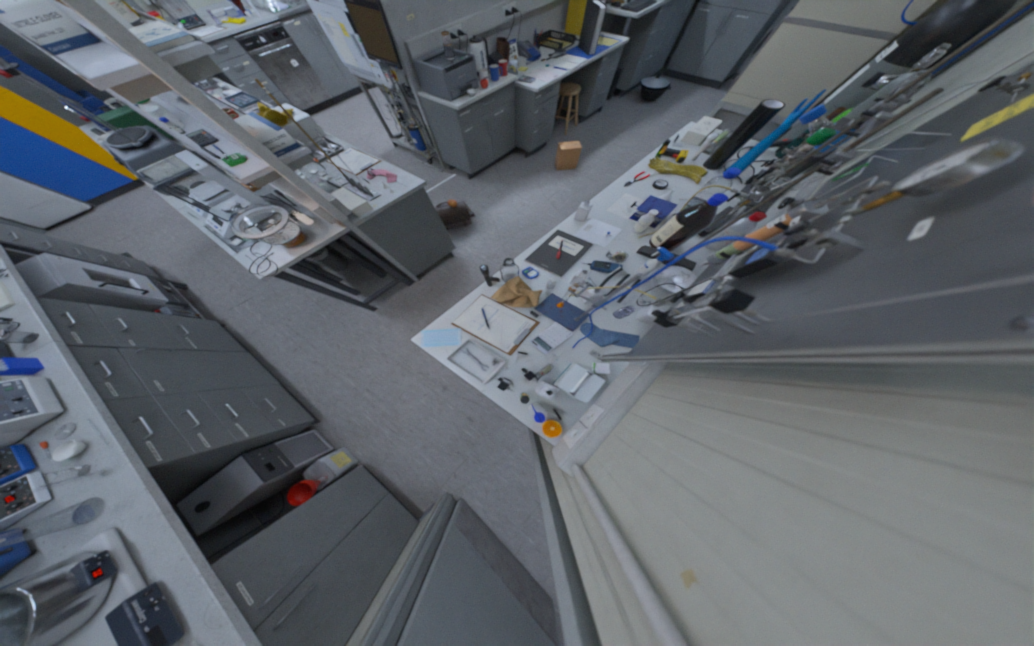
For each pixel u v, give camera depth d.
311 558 0.900
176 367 1.290
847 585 0.180
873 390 0.266
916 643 0.147
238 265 2.229
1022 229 0.177
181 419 1.067
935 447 0.202
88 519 0.755
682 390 0.524
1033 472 0.162
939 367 0.241
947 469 0.189
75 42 0.587
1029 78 0.497
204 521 1.086
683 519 0.306
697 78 3.156
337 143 1.480
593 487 0.485
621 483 0.437
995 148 0.212
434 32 1.681
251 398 1.405
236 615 0.666
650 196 1.069
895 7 0.964
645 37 2.535
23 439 0.858
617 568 0.319
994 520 0.159
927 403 0.227
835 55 1.127
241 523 1.307
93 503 0.772
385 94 2.277
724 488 0.300
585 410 0.788
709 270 0.681
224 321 1.995
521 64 2.151
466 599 0.935
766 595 0.206
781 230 0.465
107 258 1.923
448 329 0.919
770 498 0.257
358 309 1.997
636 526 0.347
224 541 1.204
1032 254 0.161
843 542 0.198
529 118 2.256
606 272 0.993
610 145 2.746
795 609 0.189
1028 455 0.168
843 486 0.224
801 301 0.293
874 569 0.177
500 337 0.897
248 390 1.446
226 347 1.674
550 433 0.737
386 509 1.280
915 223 0.258
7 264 1.211
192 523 1.085
